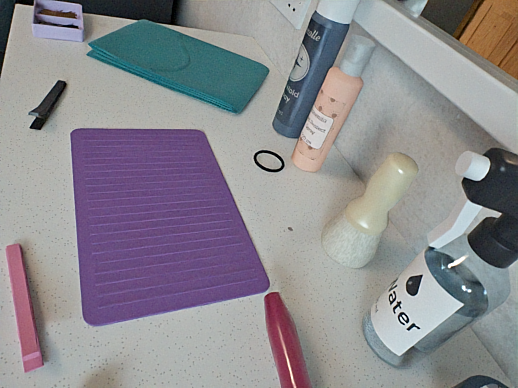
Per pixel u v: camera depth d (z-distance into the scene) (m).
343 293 0.385
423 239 0.456
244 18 0.893
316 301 0.369
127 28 0.657
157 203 0.398
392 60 0.487
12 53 0.531
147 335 0.298
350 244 0.396
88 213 0.364
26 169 0.385
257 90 0.660
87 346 0.279
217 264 0.363
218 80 0.618
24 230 0.334
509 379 0.369
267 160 0.517
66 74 0.531
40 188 0.373
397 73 0.480
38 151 0.408
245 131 0.554
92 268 0.323
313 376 0.312
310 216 0.458
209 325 0.319
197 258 0.361
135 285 0.323
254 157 0.506
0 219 0.335
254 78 0.657
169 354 0.292
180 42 0.683
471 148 0.394
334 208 0.482
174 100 0.561
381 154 0.513
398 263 0.441
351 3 0.445
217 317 0.327
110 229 0.358
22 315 0.269
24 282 0.290
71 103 0.486
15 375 0.252
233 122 0.562
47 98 0.461
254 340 0.321
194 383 0.282
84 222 0.355
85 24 0.660
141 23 0.691
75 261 0.326
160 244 0.361
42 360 0.260
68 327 0.285
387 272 0.425
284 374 0.274
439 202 0.433
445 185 0.425
